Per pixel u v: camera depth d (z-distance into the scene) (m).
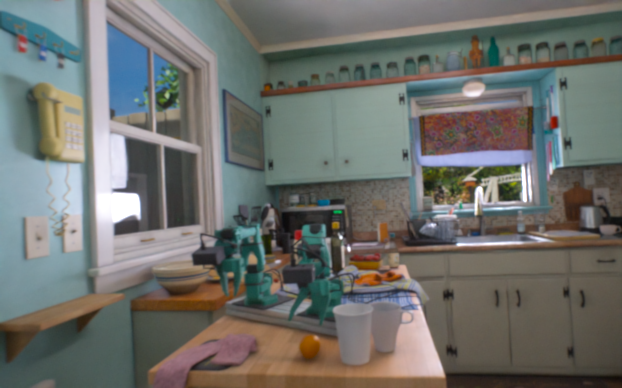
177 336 1.363
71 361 1.116
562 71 2.774
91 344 1.195
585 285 2.433
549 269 2.472
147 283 1.498
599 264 2.423
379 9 2.627
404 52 3.267
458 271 2.563
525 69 2.797
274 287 1.613
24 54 1.023
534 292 2.481
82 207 1.193
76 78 1.198
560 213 3.033
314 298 0.985
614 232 2.616
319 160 3.039
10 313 0.943
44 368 1.027
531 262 2.490
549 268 2.472
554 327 2.457
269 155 3.117
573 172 3.024
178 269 1.386
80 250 1.170
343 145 3.011
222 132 2.315
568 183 3.029
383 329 0.844
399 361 0.807
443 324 2.569
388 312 0.840
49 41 1.089
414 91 3.229
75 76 1.195
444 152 3.073
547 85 2.935
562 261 2.460
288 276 0.804
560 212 3.033
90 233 1.219
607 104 2.711
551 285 2.466
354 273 1.570
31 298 1.002
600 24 3.023
